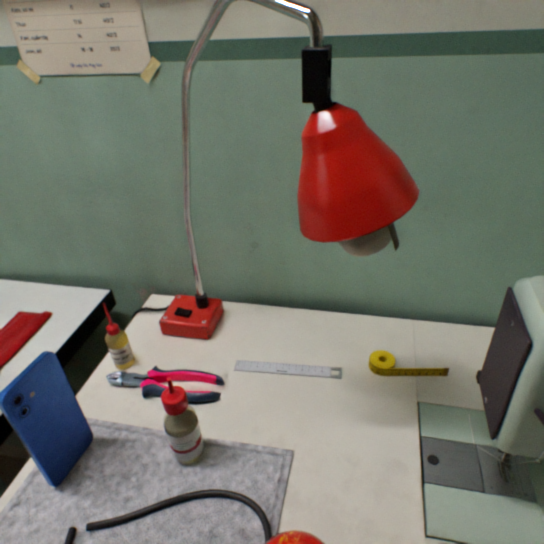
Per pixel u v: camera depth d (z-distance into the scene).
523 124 0.554
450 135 0.581
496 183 0.603
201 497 0.498
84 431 0.552
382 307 0.767
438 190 0.626
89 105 0.668
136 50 0.605
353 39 0.541
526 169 0.584
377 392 0.619
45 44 0.627
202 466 0.534
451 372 0.642
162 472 0.530
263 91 0.600
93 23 0.596
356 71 0.561
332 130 0.370
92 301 0.833
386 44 0.537
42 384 0.474
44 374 0.474
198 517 0.483
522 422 0.393
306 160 0.394
